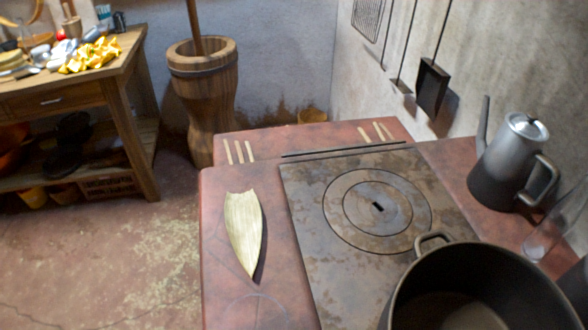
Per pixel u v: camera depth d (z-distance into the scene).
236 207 0.579
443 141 0.756
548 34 0.509
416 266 0.372
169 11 1.473
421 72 0.912
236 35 1.659
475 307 0.437
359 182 0.642
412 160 0.698
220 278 0.476
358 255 0.516
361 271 0.494
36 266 1.248
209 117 1.556
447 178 0.658
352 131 1.142
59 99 1.054
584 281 0.357
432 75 0.878
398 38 1.114
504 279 0.401
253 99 1.968
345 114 1.828
